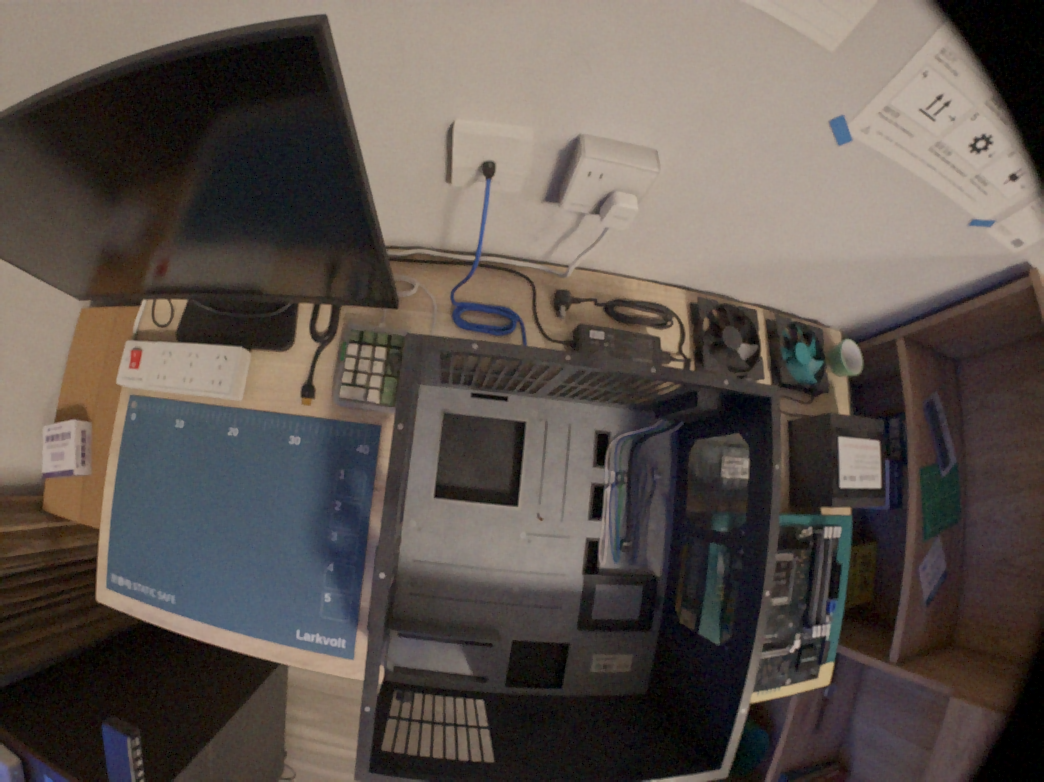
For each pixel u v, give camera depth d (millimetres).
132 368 498
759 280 468
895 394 565
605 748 308
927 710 313
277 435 508
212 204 258
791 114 212
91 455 620
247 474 501
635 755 291
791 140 237
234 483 500
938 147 150
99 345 657
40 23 160
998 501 292
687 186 342
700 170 314
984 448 335
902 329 417
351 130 189
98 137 174
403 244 559
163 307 551
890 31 98
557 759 295
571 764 286
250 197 251
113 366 647
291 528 488
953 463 374
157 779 383
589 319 521
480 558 455
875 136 185
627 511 453
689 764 264
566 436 475
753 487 314
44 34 172
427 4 206
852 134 197
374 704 265
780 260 409
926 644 330
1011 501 263
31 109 136
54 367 663
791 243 370
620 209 343
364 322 531
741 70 195
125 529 494
